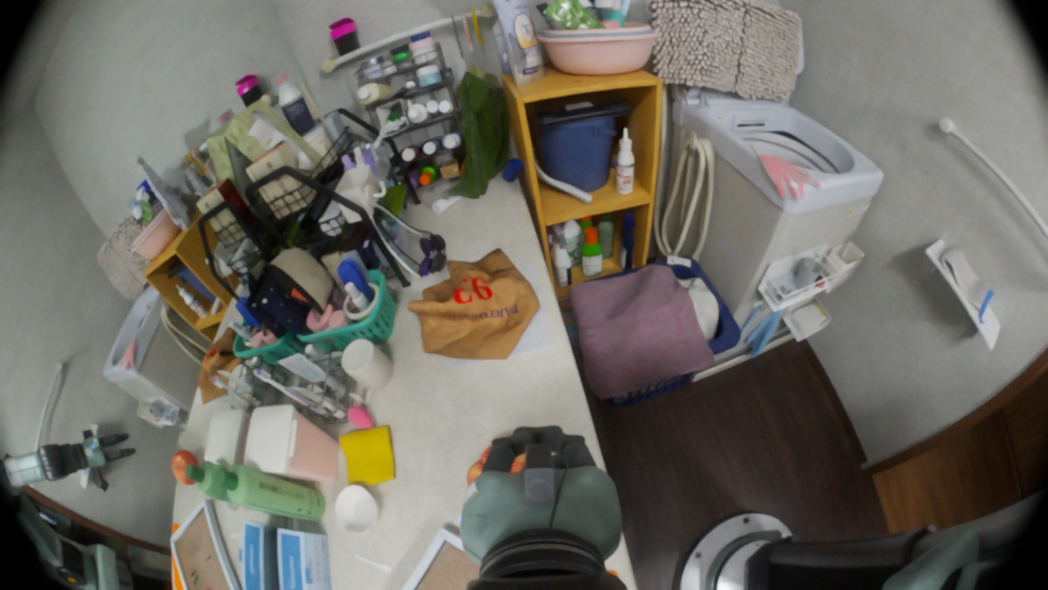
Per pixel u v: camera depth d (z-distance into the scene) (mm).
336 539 360
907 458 448
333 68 664
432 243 793
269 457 322
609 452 1076
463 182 930
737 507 811
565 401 487
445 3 660
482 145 912
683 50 691
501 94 884
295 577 262
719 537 731
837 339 901
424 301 567
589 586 73
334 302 618
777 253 689
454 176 966
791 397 1014
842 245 733
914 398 476
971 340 254
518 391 512
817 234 664
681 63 717
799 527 663
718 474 917
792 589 382
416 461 451
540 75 705
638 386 815
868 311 722
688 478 940
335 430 500
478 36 701
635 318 904
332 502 405
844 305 849
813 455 824
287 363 432
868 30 365
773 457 886
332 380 510
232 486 250
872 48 388
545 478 133
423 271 704
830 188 530
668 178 1244
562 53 627
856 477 674
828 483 721
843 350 867
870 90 478
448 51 771
